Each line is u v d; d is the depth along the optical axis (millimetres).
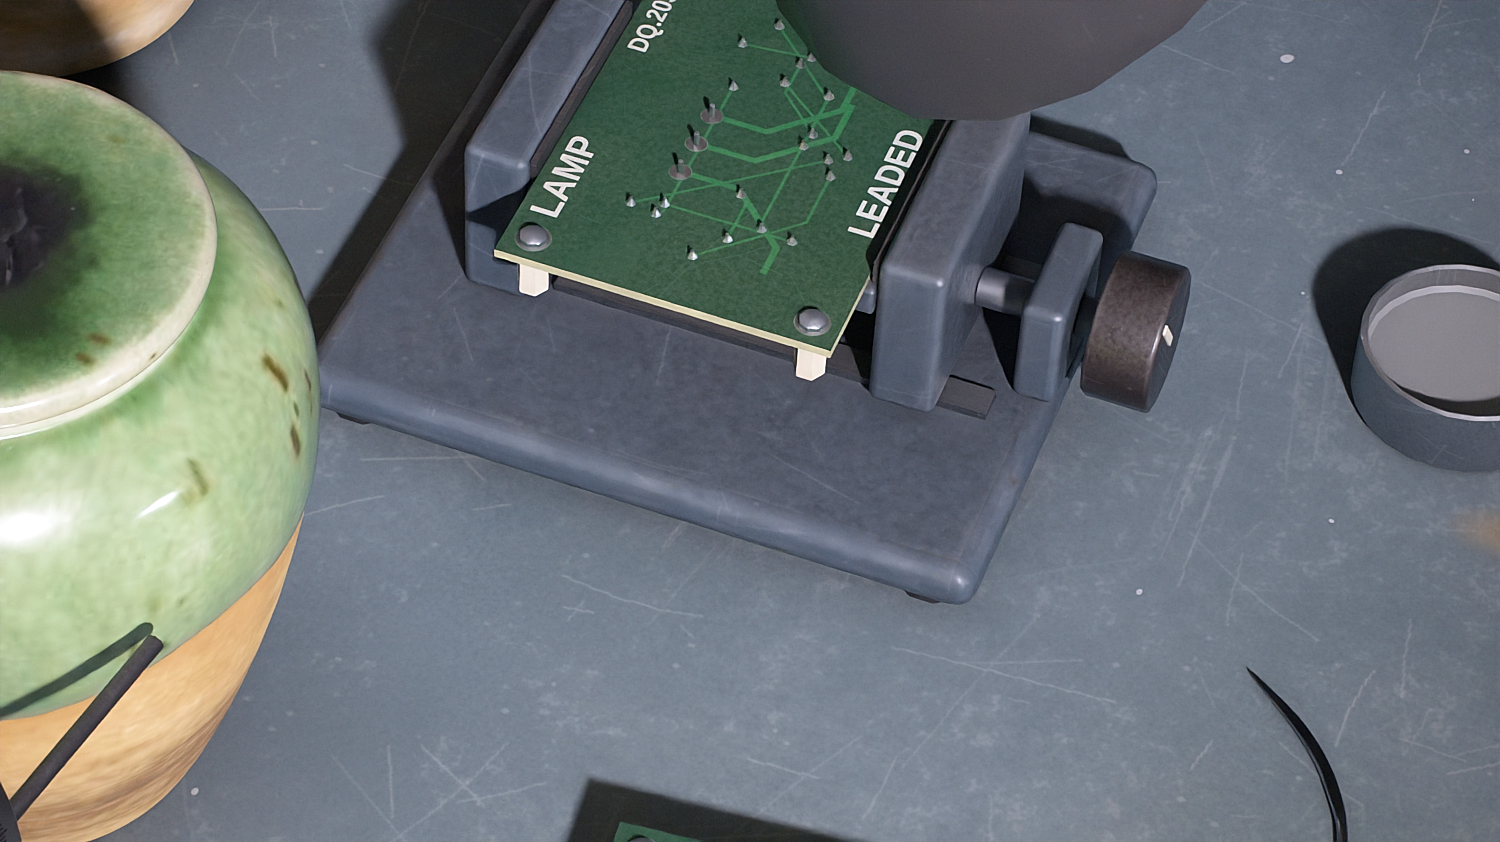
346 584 735
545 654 727
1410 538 752
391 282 767
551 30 764
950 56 621
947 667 728
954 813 708
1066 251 748
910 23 621
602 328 761
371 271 769
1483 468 761
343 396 751
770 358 758
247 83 817
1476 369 767
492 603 734
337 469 753
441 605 733
